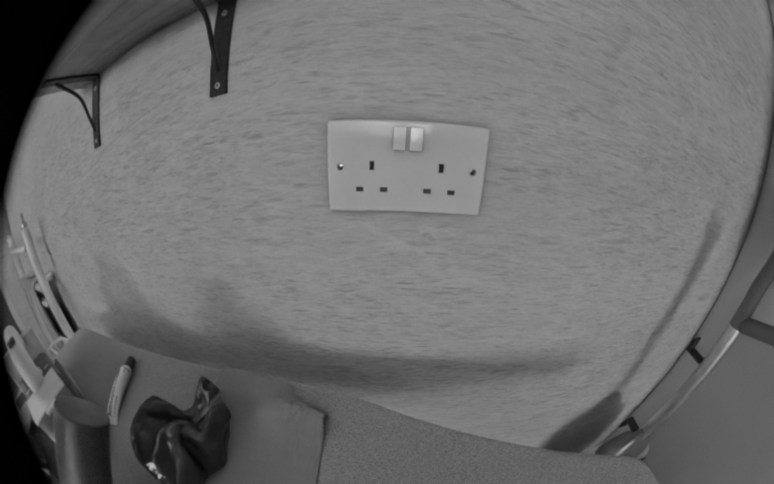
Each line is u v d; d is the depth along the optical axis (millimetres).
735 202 265
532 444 598
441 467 197
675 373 489
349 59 169
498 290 308
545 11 150
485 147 215
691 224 283
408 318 318
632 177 243
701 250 312
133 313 274
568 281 312
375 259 273
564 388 450
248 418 200
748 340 290
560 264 297
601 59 174
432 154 215
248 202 223
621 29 152
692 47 144
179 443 115
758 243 273
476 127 206
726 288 363
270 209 231
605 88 191
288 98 179
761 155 212
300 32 147
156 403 136
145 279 246
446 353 357
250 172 208
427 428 233
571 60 178
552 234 275
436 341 342
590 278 313
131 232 206
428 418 452
